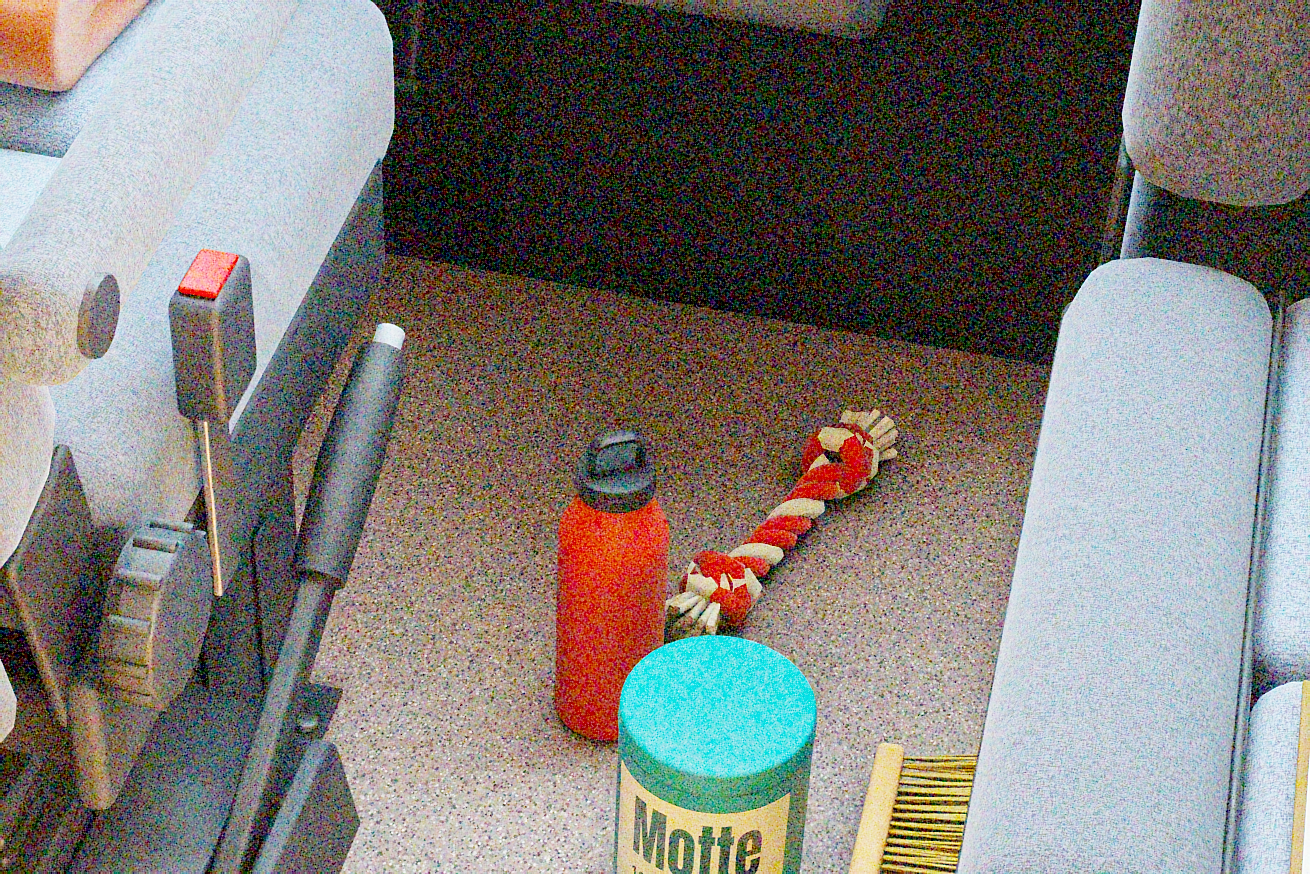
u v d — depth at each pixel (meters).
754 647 1.727
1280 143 1.456
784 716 1.682
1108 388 1.403
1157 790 1.194
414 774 1.870
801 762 1.674
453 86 2.346
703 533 2.062
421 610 1.989
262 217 1.503
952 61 2.194
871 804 1.816
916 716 1.929
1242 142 1.456
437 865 1.810
